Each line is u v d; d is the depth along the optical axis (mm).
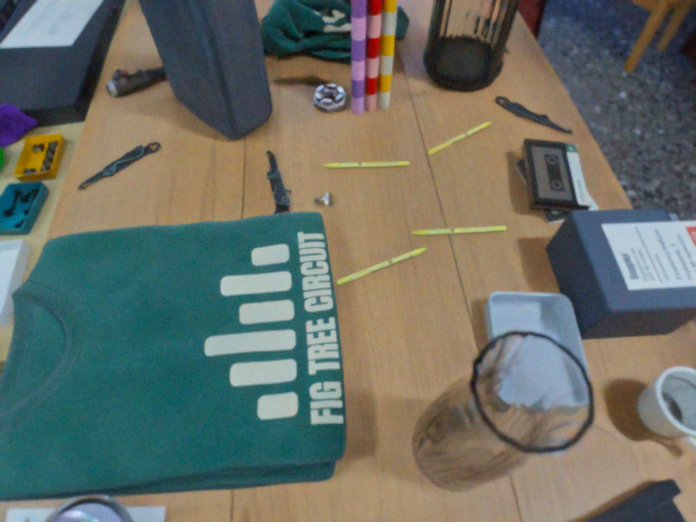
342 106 648
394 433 408
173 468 357
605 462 390
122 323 432
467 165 589
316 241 480
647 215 449
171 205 557
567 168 546
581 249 434
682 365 437
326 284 456
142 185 576
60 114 686
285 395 394
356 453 399
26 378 411
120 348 420
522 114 638
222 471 368
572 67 1977
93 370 405
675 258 419
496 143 612
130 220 545
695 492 374
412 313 474
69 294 453
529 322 463
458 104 657
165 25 506
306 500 378
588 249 427
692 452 392
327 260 472
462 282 494
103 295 450
